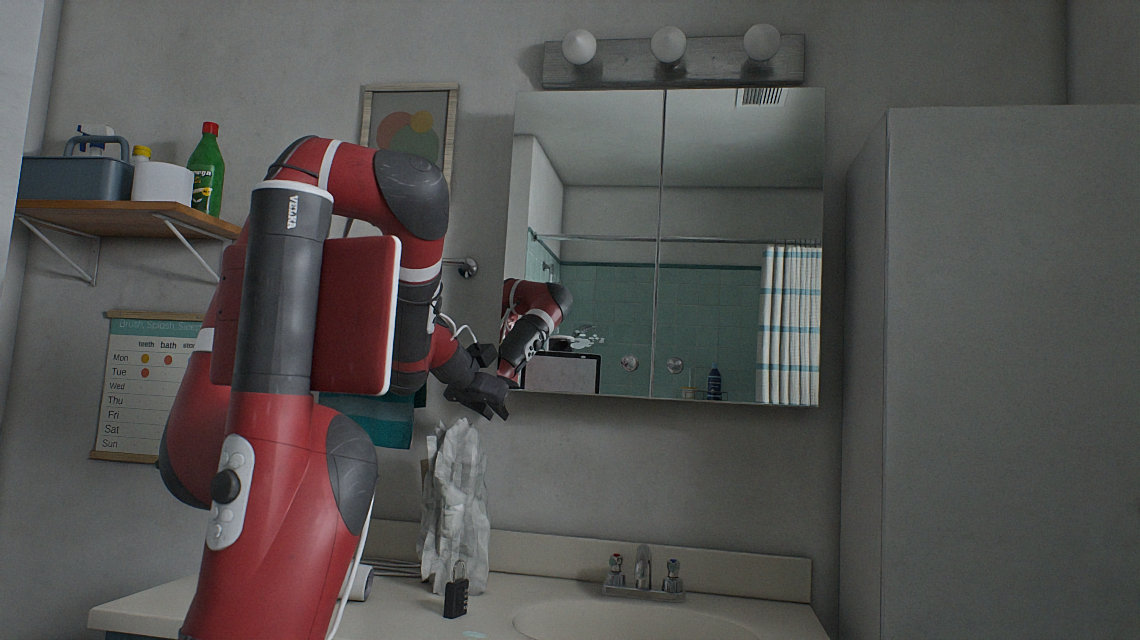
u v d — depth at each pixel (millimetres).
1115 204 1197
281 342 743
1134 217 1190
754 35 1584
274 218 753
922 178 1253
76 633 1832
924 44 1648
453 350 1451
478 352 1543
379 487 1743
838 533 1559
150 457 1839
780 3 1716
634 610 1461
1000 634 1152
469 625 1256
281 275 748
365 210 1031
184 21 1991
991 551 1168
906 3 1666
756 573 1557
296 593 712
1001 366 1197
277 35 1936
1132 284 1178
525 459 1691
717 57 1696
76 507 1873
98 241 1949
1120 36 1386
